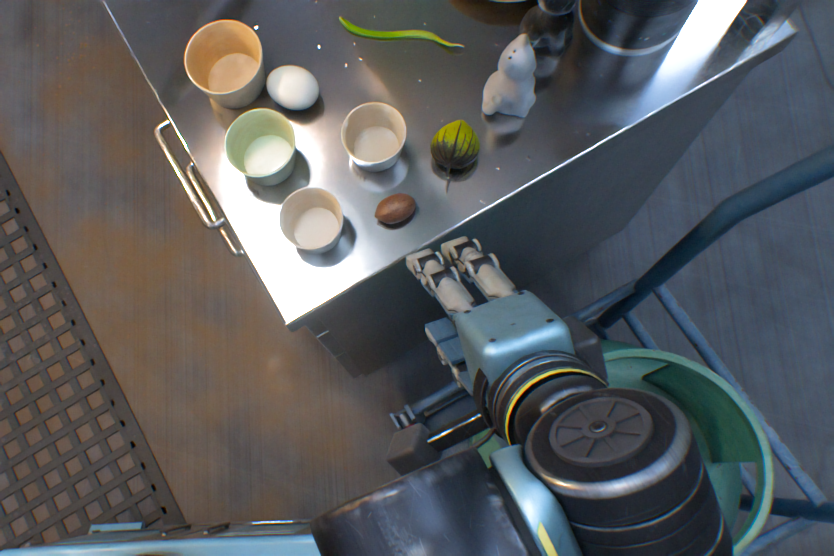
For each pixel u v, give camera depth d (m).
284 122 0.895
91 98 1.937
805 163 0.813
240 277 1.800
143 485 1.737
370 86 0.939
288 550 1.081
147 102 1.916
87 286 1.844
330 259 0.904
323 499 1.681
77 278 1.851
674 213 1.703
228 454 1.725
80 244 1.866
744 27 0.882
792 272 1.651
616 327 1.673
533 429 0.463
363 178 0.918
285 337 1.759
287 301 0.901
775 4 0.823
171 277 1.821
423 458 0.547
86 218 1.877
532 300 0.562
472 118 0.915
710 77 0.888
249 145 0.940
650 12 0.829
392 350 1.489
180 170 1.064
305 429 1.714
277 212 0.923
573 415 0.457
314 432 1.710
